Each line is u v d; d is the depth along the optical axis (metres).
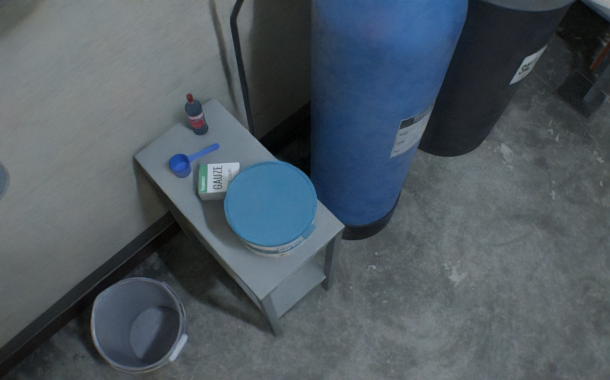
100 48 0.996
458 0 0.896
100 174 1.292
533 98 2.091
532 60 1.438
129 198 1.472
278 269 1.173
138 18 1.013
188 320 1.735
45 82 0.952
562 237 1.836
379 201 1.557
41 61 0.909
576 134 2.018
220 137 1.317
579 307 1.725
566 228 1.851
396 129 1.158
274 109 1.724
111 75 1.074
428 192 1.920
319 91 1.157
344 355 1.682
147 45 1.089
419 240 1.843
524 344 1.679
